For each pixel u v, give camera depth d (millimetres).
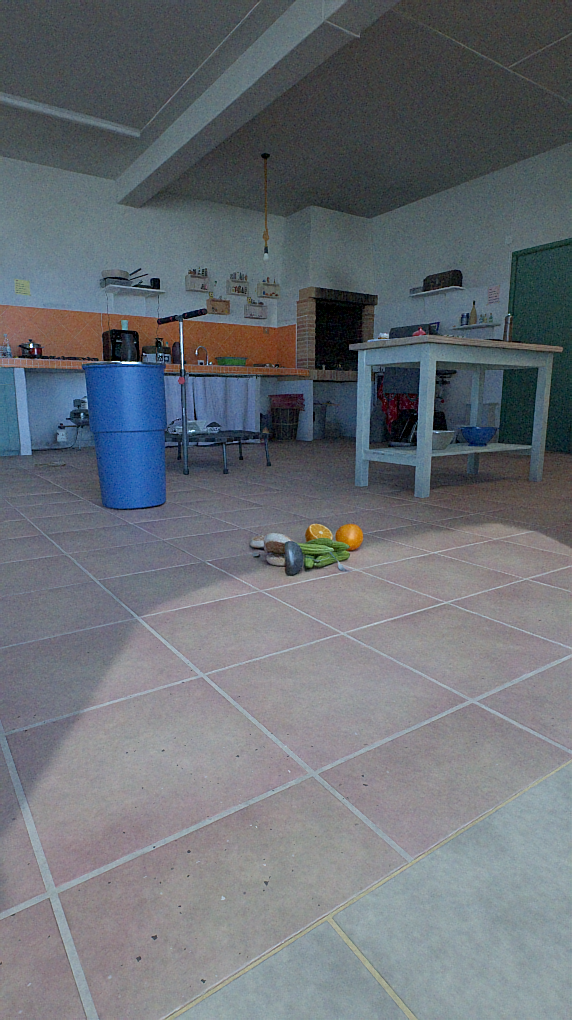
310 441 7390
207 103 4487
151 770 823
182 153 5072
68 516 2629
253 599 1530
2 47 3937
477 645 1242
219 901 608
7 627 1343
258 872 645
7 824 719
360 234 7582
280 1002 506
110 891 621
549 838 695
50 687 1062
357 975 530
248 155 5679
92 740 896
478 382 3991
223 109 4311
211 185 6470
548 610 1447
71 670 1129
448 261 6694
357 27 3361
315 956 548
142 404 2681
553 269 5668
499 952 552
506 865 655
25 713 975
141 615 1417
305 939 565
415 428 6331
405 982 523
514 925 580
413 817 730
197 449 6208
